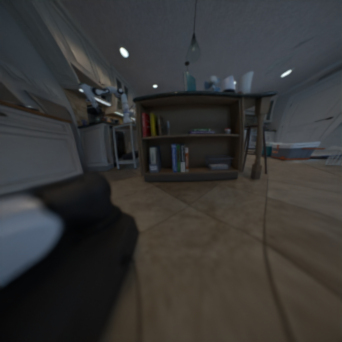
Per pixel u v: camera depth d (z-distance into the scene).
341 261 0.333
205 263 0.291
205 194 0.795
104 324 0.199
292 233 0.381
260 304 0.236
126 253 0.249
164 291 0.242
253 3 1.355
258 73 2.283
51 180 0.884
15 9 1.189
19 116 0.803
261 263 0.290
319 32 1.902
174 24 1.336
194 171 1.025
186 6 1.248
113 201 0.718
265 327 0.221
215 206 0.630
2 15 1.162
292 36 1.791
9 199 0.193
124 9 1.266
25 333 0.157
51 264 0.208
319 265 0.312
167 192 0.868
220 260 0.296
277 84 2.825
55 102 1.233
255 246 0.330
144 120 0.923
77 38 1.396
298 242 0.355
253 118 4.061
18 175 0.770
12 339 0.158
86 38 1.484
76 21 1.408
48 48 1.218
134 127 1.969
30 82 1.132
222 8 1.307
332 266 0.318
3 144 0.746
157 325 0.215
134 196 0.808
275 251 0.320
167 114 1.064
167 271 0.275
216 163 1.148
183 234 0.435
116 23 1.351
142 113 0.906
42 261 0.218
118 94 1.402
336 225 0.442
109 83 1.813
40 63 1.228
